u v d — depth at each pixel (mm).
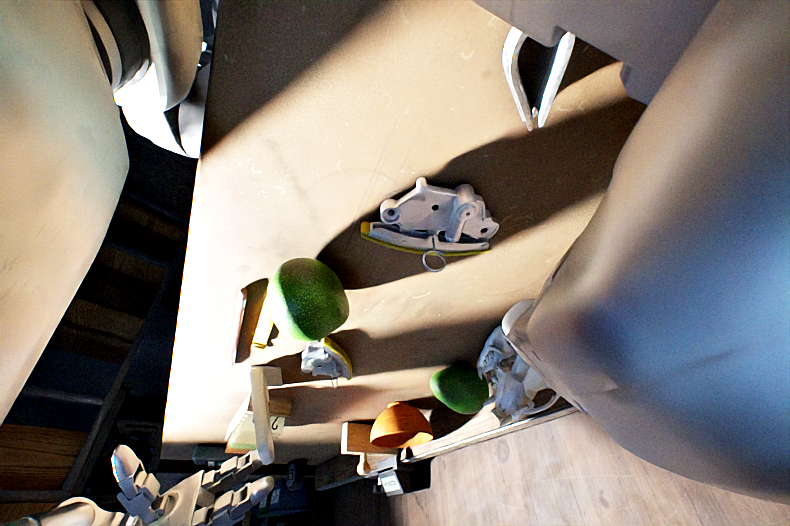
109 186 187
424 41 137
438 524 581
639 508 343
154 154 1106
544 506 429
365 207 205
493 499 498
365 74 145
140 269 1178
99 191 177
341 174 185
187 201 1267
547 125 170
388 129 166
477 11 130
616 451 376
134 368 2425
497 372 348
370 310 303
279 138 166
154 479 371
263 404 350
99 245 191
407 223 209
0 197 116
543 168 191
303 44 135
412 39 136
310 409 536
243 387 438
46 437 791
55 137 140
